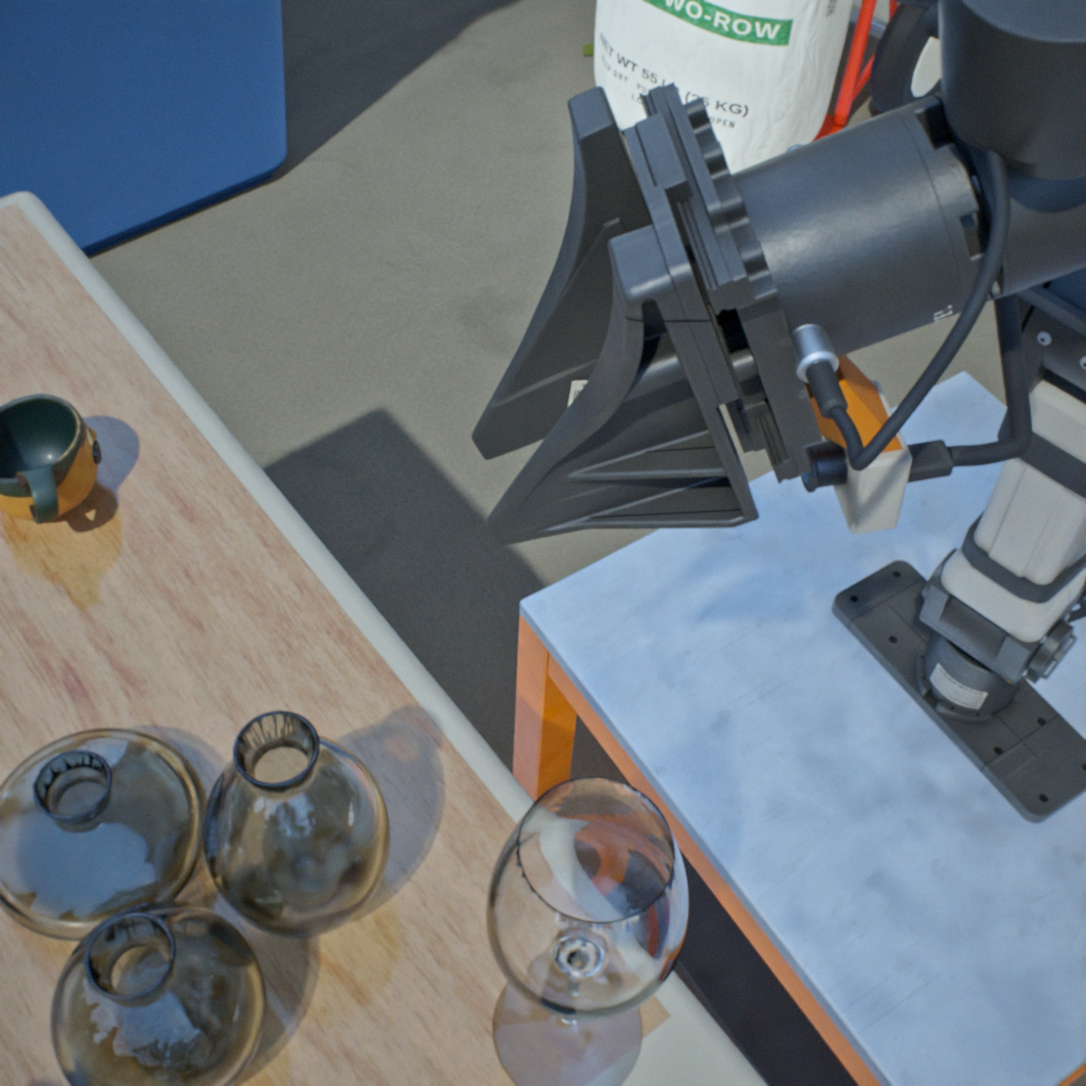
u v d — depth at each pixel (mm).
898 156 341
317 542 908
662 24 2150
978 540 735
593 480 394
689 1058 706
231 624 861
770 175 353
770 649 930
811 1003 811
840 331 354
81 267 1061
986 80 292
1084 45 267
